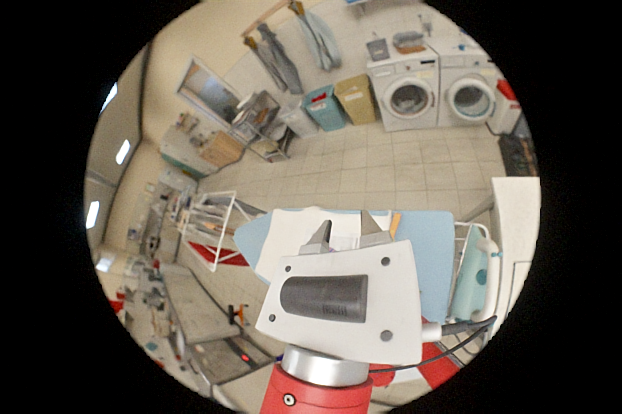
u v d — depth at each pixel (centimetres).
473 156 95.5
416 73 81.7
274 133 233.7
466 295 21.6
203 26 81.0
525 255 16.2
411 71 82.1
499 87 49.6
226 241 246.2
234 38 105.5
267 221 74.0
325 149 199.0
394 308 5.8
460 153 104.1
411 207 117.9
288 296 8.5
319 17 80.5
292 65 131.5
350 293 6.7
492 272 16.4
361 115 167.0
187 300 163.0
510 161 63.1
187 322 115.0
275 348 124.8
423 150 127.4
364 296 6.7
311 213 61.4
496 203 28.0
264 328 8.4
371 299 6.9
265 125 205.4
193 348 83.0
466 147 101.5
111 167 177.7
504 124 66.3
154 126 267.6
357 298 6.3
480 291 19.4
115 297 95.3
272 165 251.1
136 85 118.8
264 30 96.4
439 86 84.1
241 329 152.8
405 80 88.7
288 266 11.9
